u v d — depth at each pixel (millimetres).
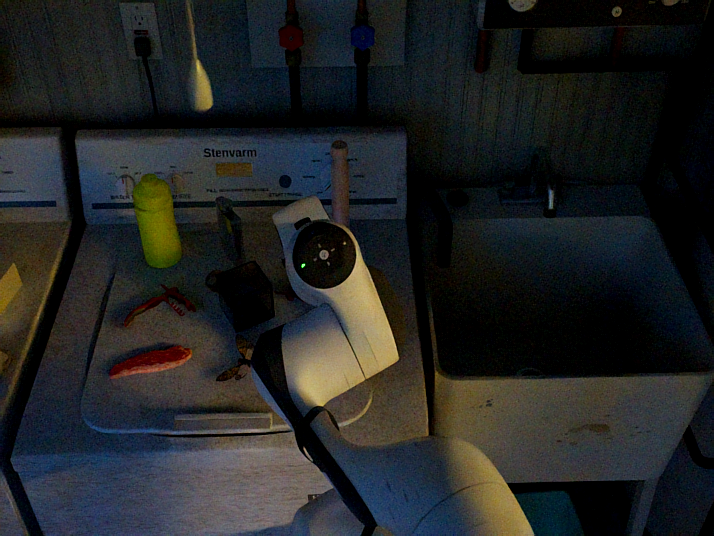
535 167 1873
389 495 784
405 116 1863
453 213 1906
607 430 1665
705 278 1751
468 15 1721
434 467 772
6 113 1830
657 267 1853
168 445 1366
